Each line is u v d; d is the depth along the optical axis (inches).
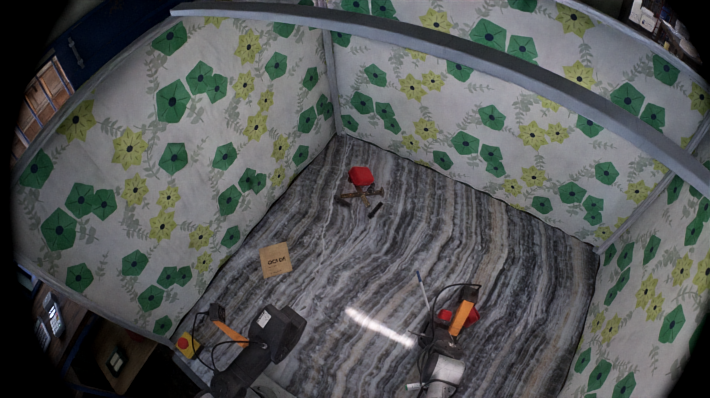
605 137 28.57
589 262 39.71
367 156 52.53
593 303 35.15
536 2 23.03
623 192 31.26
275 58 34.98
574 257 40.45
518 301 37.77
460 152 44.21
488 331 35.95
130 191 24.64
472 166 45.34
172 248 32.44
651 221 27.42
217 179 35.52
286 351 25.08
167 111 25.22
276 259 42.69
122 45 36.51
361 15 14.25
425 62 36.04
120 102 20.03
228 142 34.53
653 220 26.92
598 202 35.26
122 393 41.53
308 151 50.46
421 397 31.95
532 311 36.77
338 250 43.39
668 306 17.66
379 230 44.87
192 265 36.61
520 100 32.71
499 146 39.64
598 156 30.86
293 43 36.00
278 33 33.13
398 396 32.20
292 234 45.00
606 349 25.34
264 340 23.73
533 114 33.06
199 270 38.20
